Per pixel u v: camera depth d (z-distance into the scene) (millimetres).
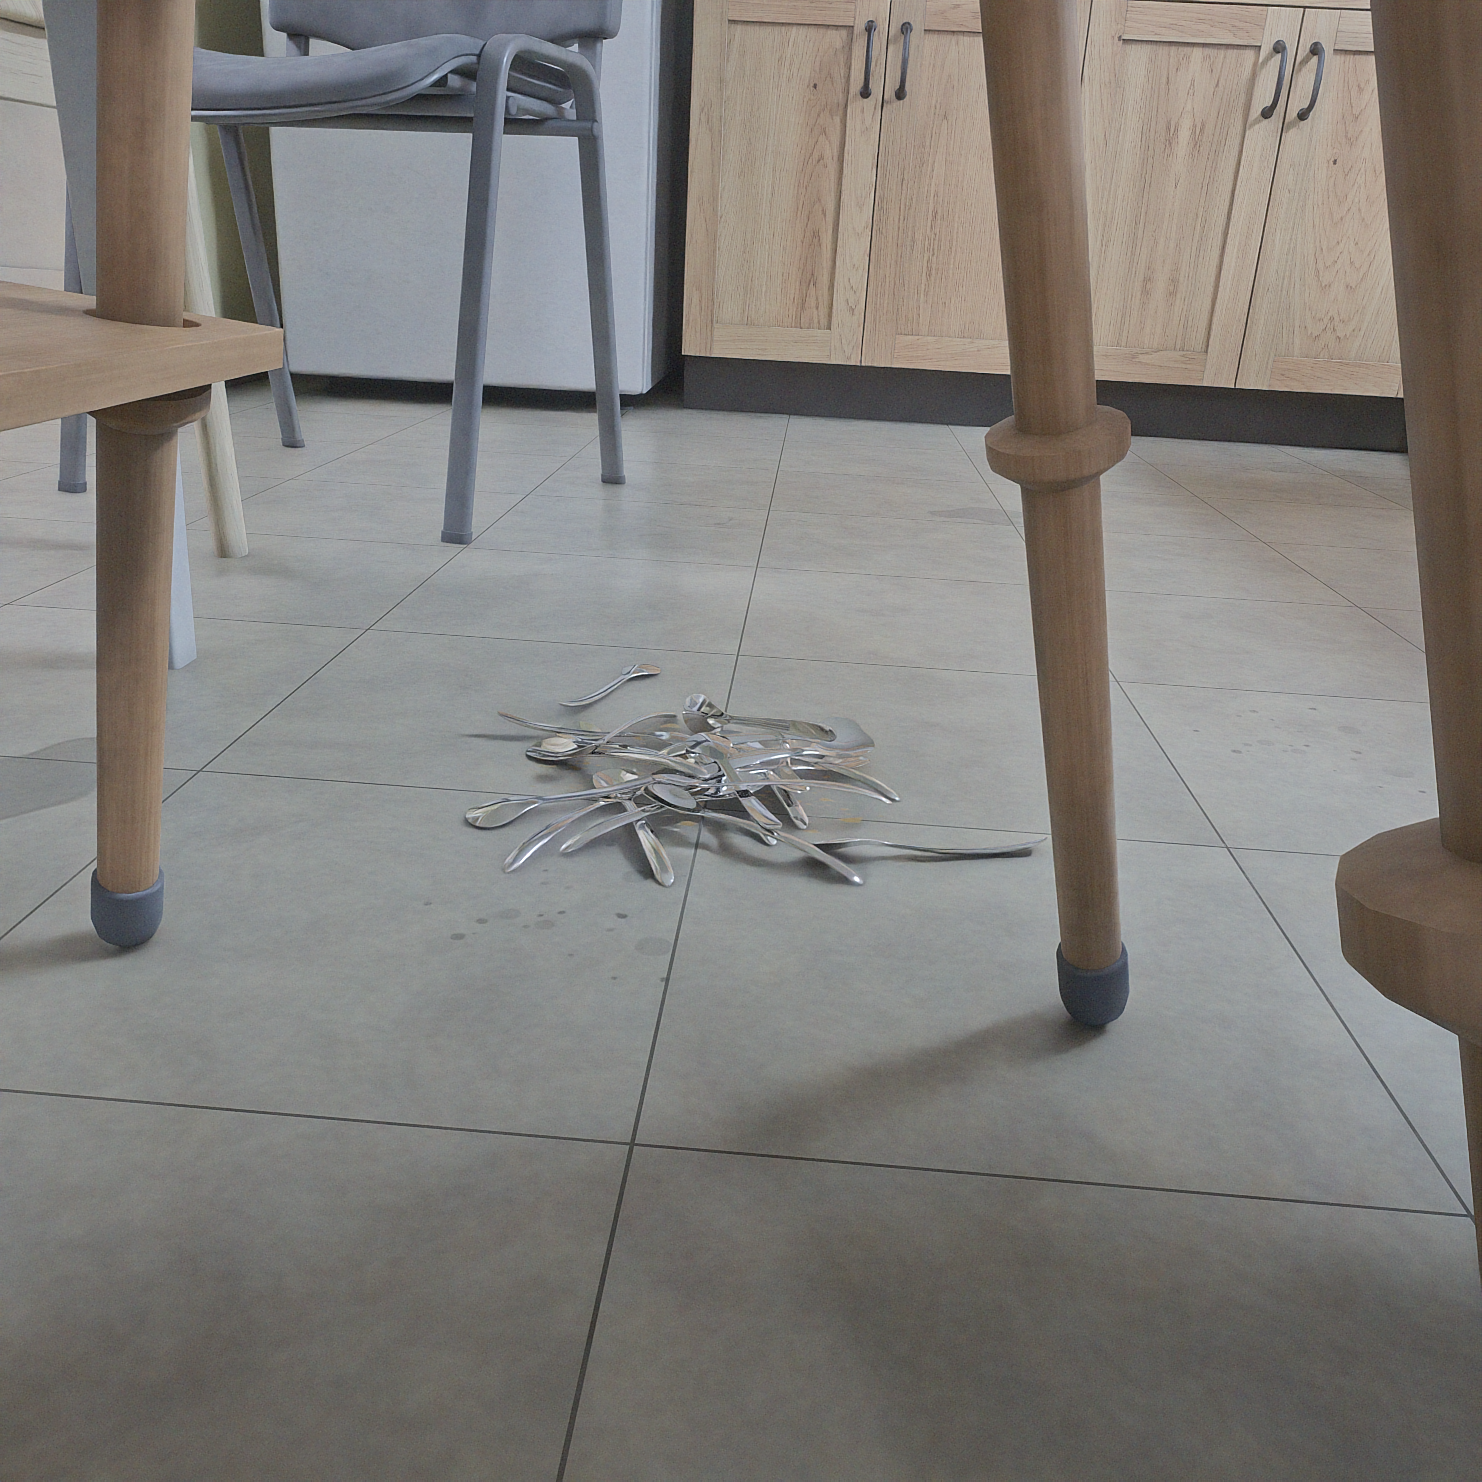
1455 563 123
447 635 1056
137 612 488
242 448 1835
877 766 839
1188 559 1474
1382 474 2179
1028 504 444
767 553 1392
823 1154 479
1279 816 797
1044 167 381
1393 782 860
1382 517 1794
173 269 425
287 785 763
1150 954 630
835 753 815
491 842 707
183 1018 538
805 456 2035
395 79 1207
